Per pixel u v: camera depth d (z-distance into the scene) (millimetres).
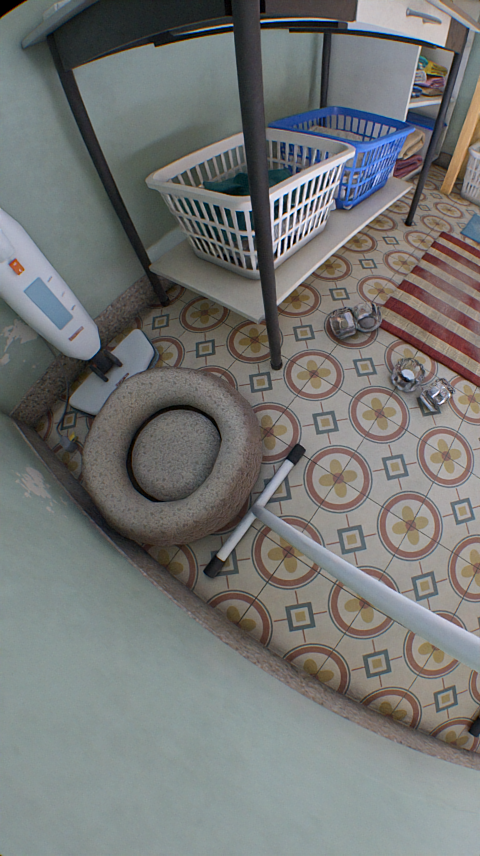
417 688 491
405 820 172
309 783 205
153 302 835
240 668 393
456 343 789
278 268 653
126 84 324
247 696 328
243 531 589
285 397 720
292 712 344
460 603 555
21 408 613
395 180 862
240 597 561
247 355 763
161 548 590
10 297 359
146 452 616
